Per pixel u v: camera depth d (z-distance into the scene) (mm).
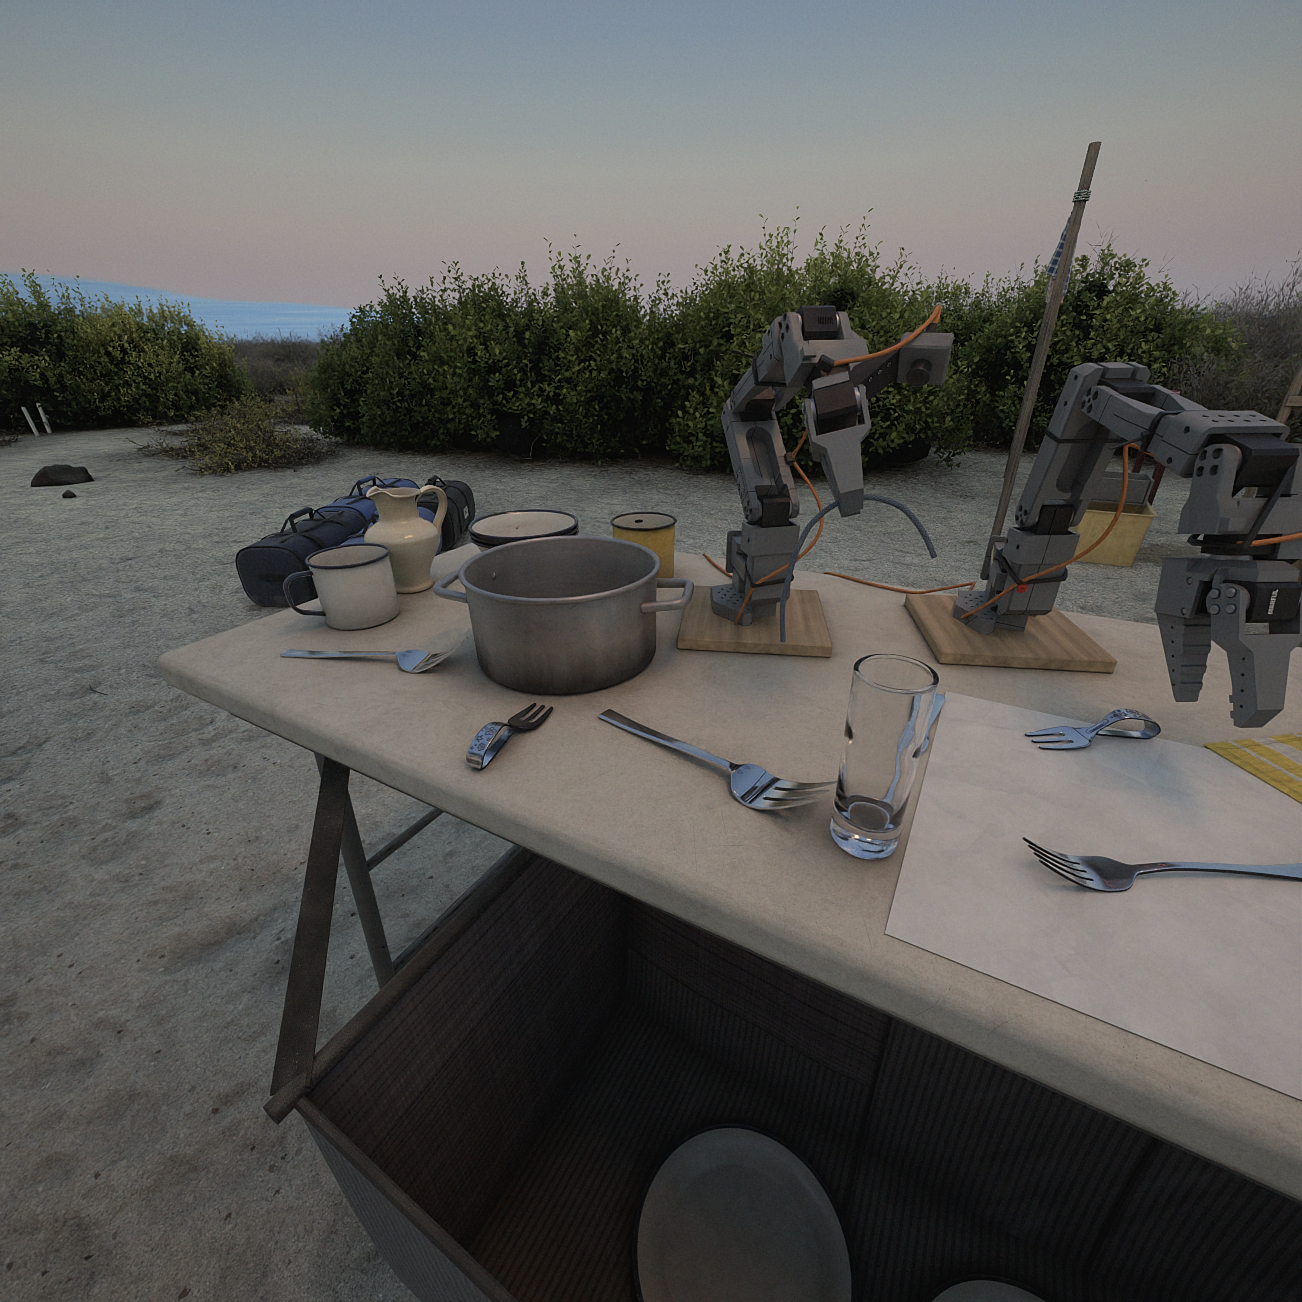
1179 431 398
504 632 541
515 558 669
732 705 544
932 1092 658
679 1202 673
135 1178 847
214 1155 870
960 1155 663
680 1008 826
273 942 1184
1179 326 5571
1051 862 355
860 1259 634
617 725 514
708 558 911
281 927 1214
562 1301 608
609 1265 631
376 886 1304
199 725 1880
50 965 1146
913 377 463
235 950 1169
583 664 549
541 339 5778
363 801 1551
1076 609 2590
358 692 575
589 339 5572
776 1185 685
